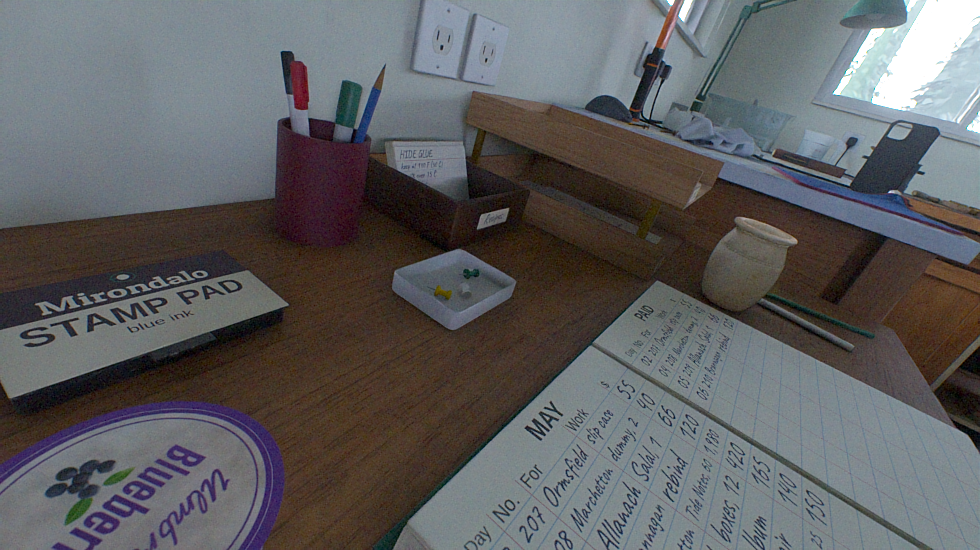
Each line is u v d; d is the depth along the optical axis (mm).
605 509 191
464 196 556
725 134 868
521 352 310
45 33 259
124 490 104
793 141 2182
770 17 2116
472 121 587
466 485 183
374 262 369
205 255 288
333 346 264
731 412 281
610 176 497
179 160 350
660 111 1555
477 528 168
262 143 400
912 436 314
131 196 334
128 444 114
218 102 354
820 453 267
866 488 249
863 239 641
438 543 159
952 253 569
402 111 525
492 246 470
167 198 356
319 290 312
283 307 262
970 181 1866
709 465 232
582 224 531
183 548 96
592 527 181
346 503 181
